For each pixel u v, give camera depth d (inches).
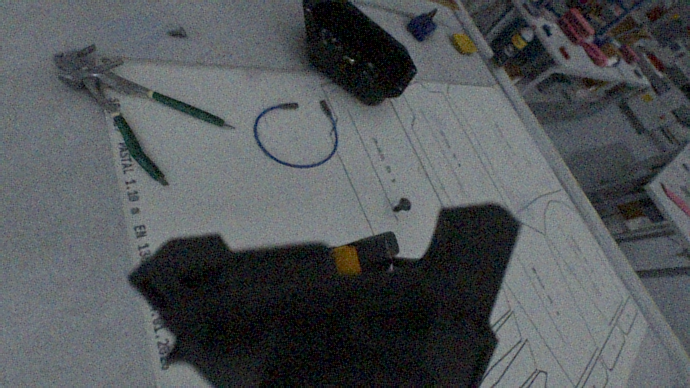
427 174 24.91
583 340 25.75
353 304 2.20
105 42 15.91
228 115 17.75
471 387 4.34
